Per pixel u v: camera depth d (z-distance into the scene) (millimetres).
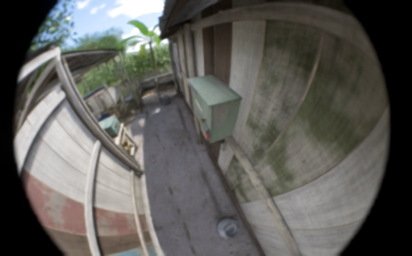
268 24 249
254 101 546
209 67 948
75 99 578
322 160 208
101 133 1012
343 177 100
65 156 387
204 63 1025
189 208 1486
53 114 295
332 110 158
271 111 446
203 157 2222
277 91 375
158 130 2841
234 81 663
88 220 292
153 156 2264
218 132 817
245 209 1012
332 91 142
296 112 310
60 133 376
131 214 1002
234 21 393
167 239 1033
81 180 495
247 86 559
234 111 717
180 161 2173
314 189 225
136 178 1716
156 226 1196
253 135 642
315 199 206
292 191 356
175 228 1205
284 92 341
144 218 1236
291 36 197
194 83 806
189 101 2647
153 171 2000
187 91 2511
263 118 515
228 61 636
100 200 622
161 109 3531
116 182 1080
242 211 1118
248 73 510
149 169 2030
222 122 750
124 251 375
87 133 805
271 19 210
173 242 1001
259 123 558
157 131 2816
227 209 1436
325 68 139
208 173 1962
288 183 390
